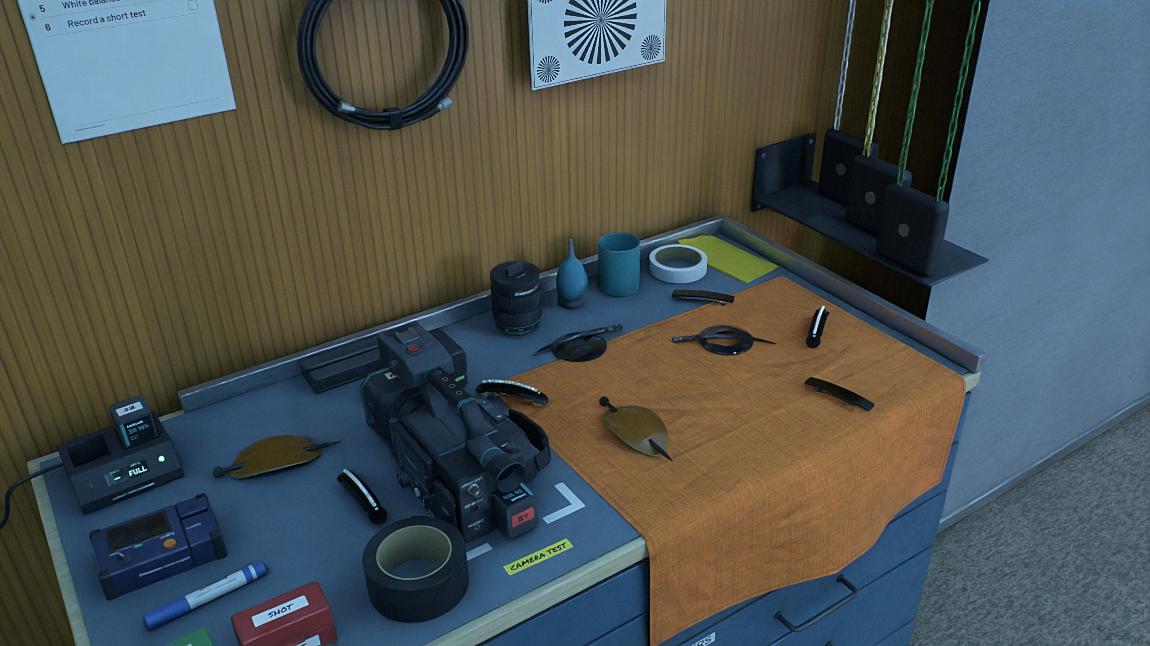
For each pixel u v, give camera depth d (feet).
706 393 4.508
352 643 3.310
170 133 3.988
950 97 6.837
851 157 5.820
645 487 3.959
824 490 4.151
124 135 3.892
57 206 3.868
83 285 4.061
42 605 4.609
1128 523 7.881
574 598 3.639
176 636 3.348
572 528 3.769
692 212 5.898
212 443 4.259
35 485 4.054
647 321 5.068
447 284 5.112
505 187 5.046
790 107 5.973
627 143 5.374
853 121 6.364
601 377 4.634
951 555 7.618
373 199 4.647
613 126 5.266
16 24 3.516
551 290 5.365
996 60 5.371
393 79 4.433
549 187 5.206
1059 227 6.615
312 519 3.837
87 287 4.074
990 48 5.292
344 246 4.671
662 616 3.974
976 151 5.652
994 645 6.867
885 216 5.281
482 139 4.840
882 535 4.846
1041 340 7.224
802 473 4.086
